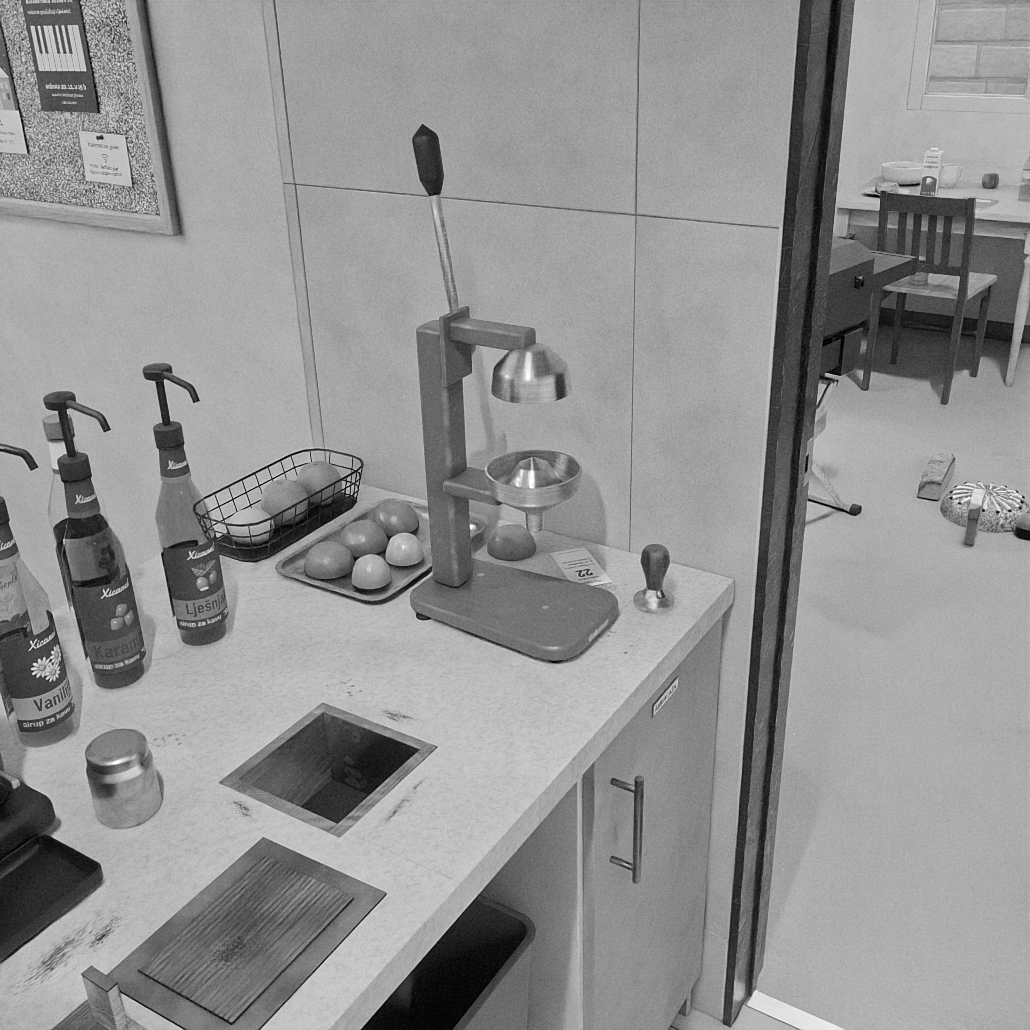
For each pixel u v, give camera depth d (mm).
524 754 1273
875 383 5001
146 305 2084
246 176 1829
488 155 1573
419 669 1433
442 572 1554
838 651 3072
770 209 1390
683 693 1576
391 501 1795
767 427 1507
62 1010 972
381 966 1006
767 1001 2042
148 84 1837
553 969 1535
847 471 4150
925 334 5632
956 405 4731
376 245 1742
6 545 1208
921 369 5155
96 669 1388
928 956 2126
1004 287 5420
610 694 1373
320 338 1882
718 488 1584
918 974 2089
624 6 1389
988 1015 2005
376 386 1857
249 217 1860
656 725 1510
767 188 1381
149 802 1183
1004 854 2362
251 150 1801
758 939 2000
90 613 1350
